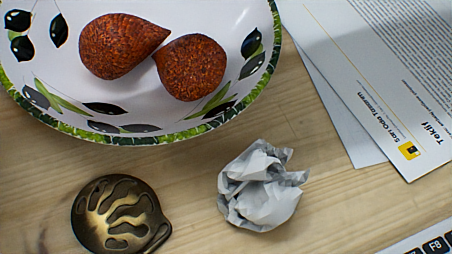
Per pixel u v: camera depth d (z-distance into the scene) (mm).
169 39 482
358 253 401
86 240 377
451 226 403
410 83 490
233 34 479
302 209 415
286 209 375
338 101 473
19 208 394
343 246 403
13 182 404
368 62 499
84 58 427
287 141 447
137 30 429
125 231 392
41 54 447
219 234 398
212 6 498
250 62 450
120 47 416
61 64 452
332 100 473
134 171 419
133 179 405
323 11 529
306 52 498
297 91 476
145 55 445
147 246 388
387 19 532
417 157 447
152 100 445
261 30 463
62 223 391
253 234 401
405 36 522
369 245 405
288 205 374
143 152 429
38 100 401
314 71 489
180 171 423
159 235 393
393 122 465
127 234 378
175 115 427
